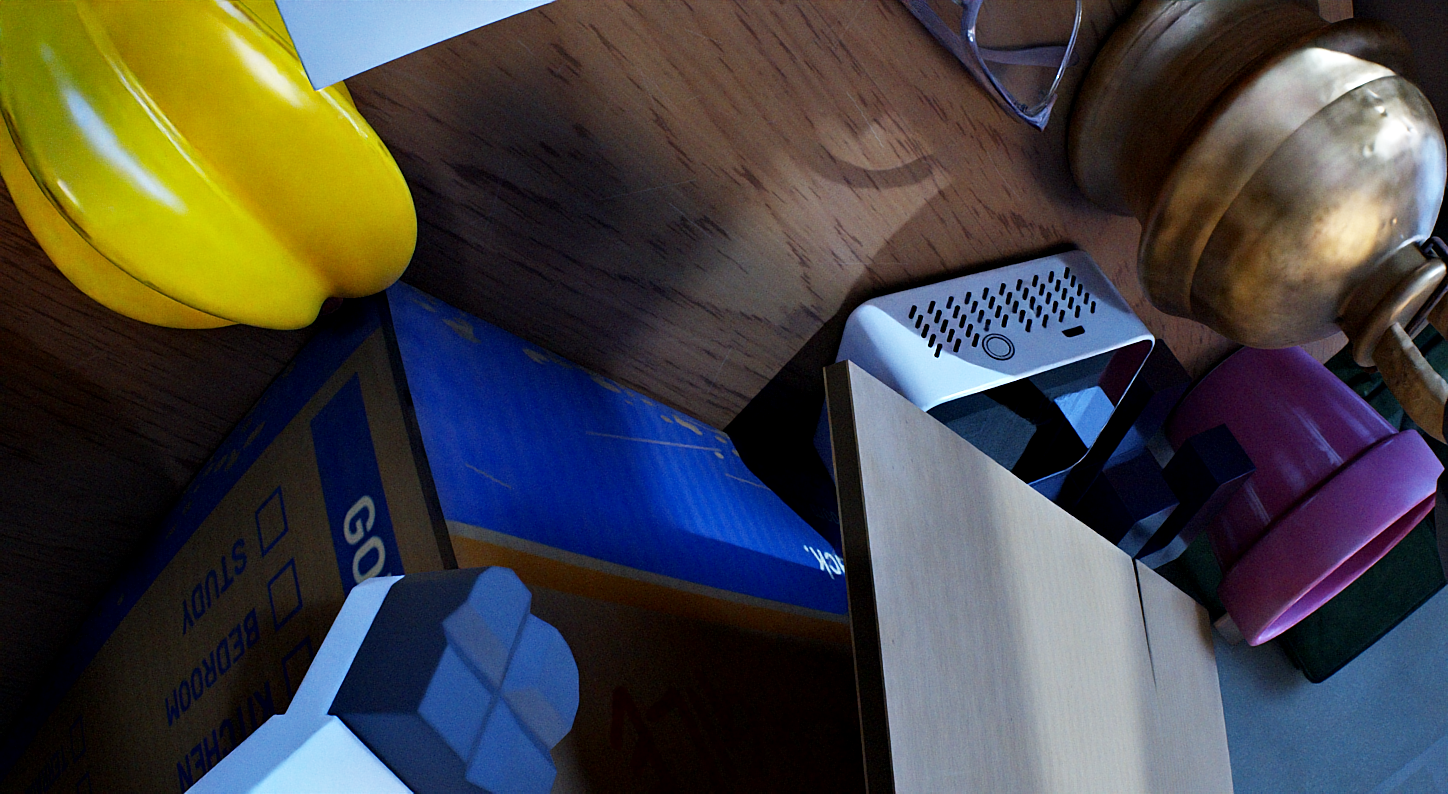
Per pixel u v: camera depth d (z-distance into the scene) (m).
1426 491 0.404
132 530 0.255
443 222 0.225
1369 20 0.222
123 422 0.224
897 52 0.241
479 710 0.074
